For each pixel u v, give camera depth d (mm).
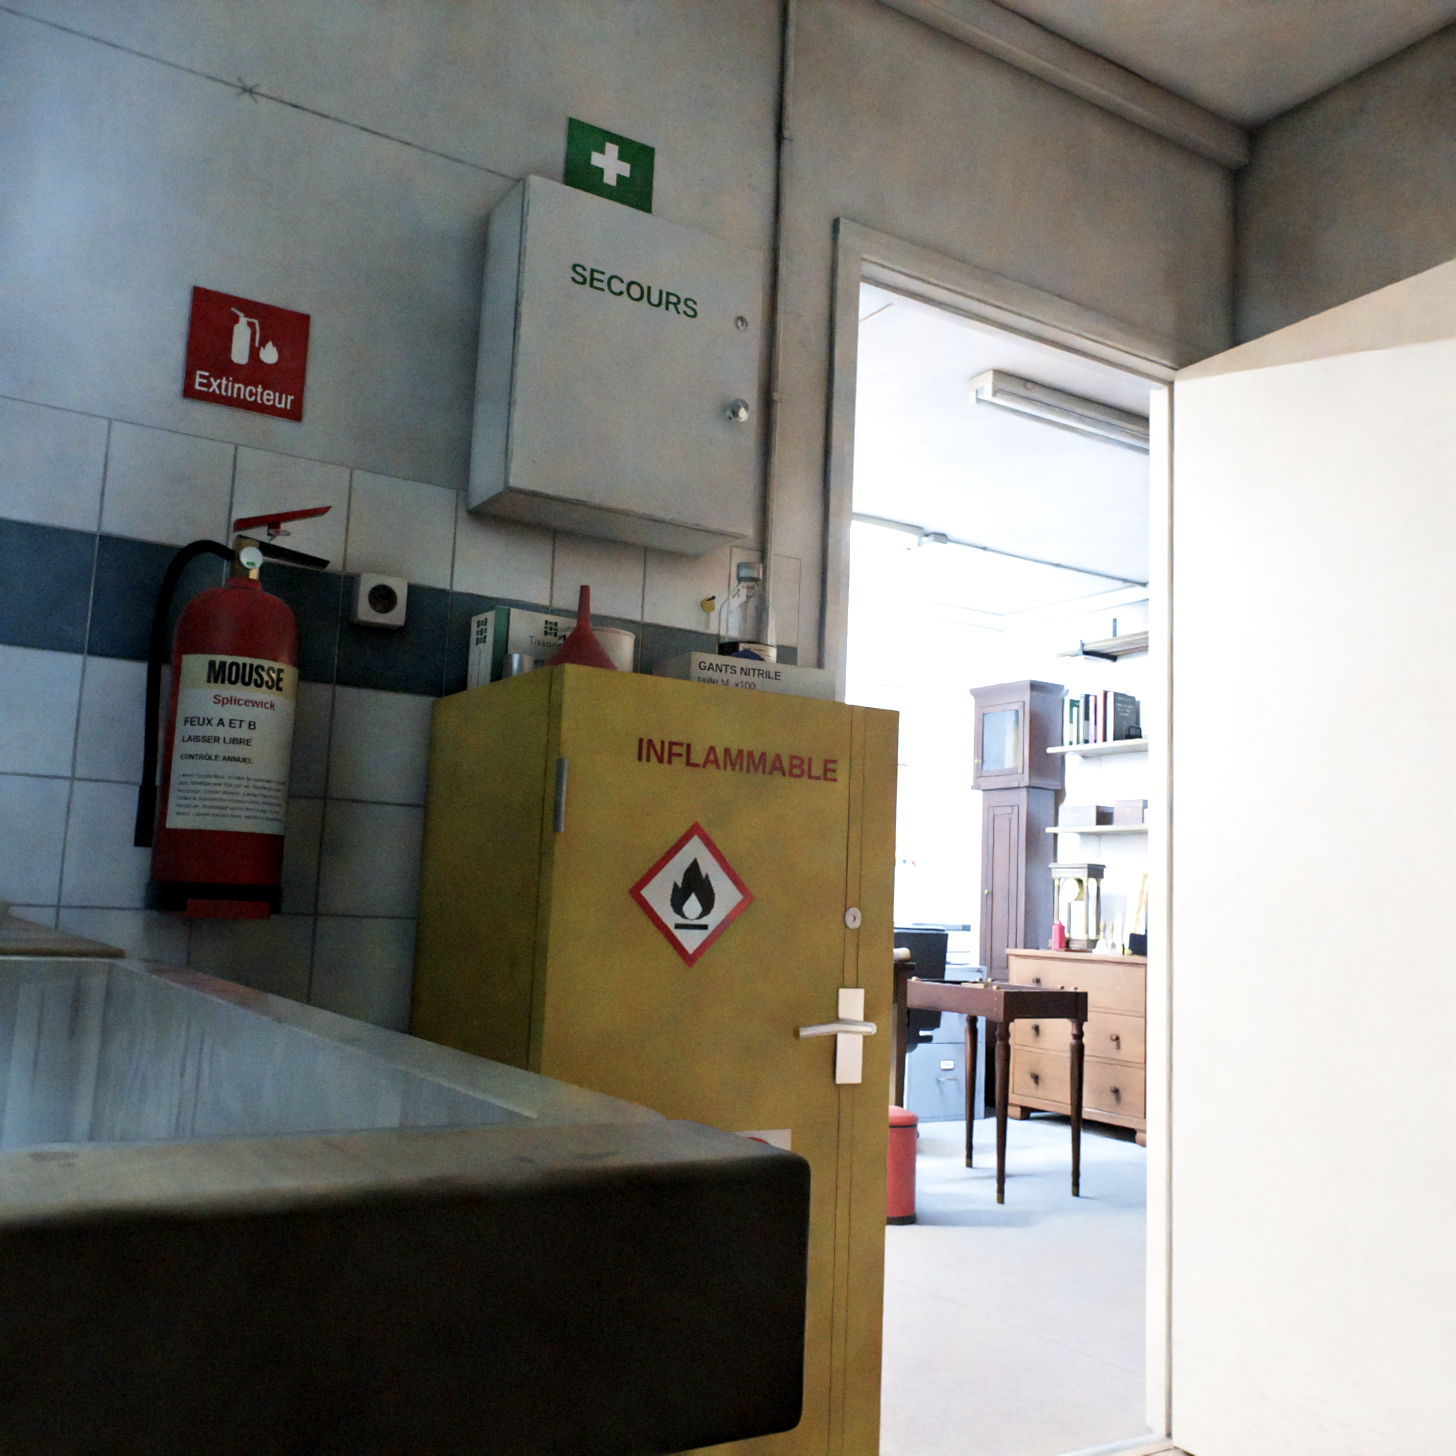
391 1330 173
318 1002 1778
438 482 1929
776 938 1657
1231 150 2873
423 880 1848
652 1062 1555
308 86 1880
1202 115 2831
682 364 1979
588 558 2041
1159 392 2849
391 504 1888
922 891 7245
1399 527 2305
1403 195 2592
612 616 2054
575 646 1687
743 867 1641
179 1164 181
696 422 1983
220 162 1808
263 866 1603
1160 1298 2610
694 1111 1578
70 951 736
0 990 692
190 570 1741
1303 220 2777
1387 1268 2190
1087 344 2673
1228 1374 2425
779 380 2233
